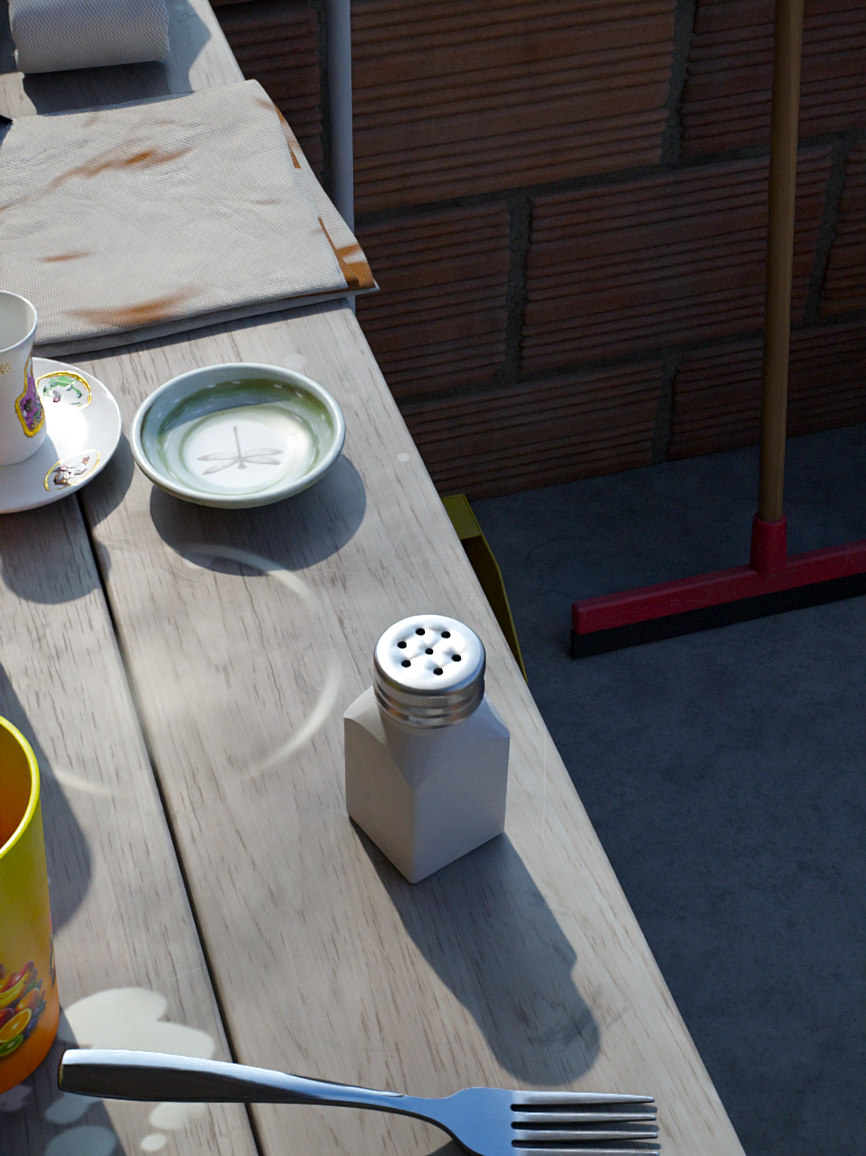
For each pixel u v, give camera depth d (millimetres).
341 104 1602
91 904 743
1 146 1091
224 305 990
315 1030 707
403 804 723
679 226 1915
